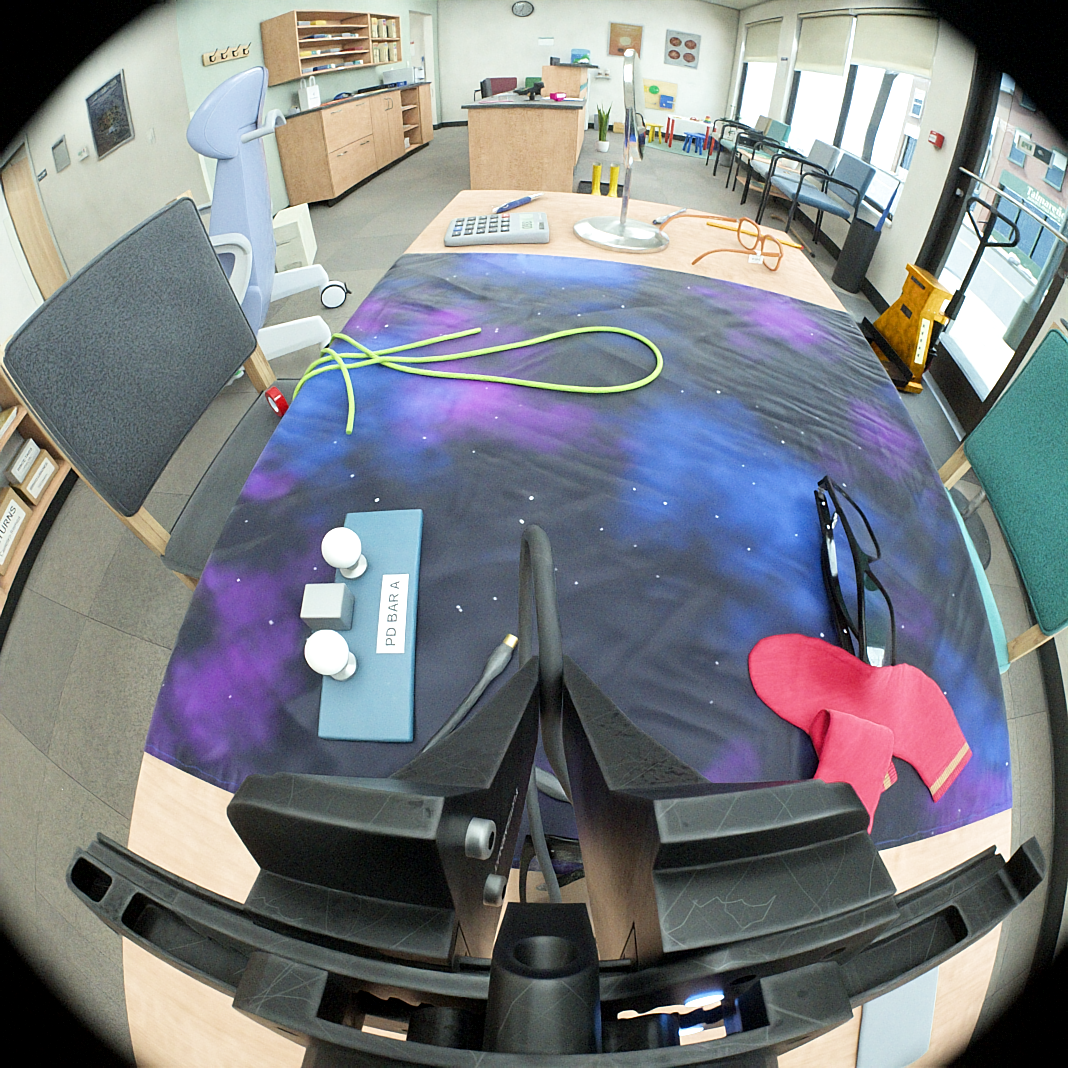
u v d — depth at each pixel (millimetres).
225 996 135
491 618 280
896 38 894
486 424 366
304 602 250
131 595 1069
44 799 672
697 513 323
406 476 337
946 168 1147
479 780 68
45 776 713
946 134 1013
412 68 3013
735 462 351
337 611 248
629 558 303
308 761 228
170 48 842
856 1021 125
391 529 301
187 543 614
